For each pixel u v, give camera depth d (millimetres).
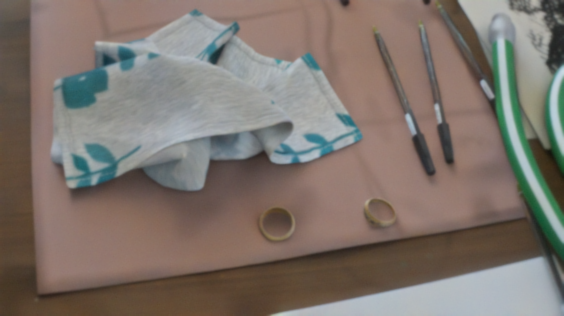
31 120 417
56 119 407
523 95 466
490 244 397
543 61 489
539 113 458
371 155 424
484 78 464
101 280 360
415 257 388
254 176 407
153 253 373
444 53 486
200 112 390
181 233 382
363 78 462
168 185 391
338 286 373
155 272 366
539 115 457
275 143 396
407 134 438
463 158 431
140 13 479
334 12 497
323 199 401
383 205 403
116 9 480
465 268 387
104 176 390
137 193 394
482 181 422
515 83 444
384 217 398
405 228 396
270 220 391
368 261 384
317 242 385
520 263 381
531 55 491
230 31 442
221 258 375
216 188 401
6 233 371
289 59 465
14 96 428
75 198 388
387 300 361
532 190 392
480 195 416
